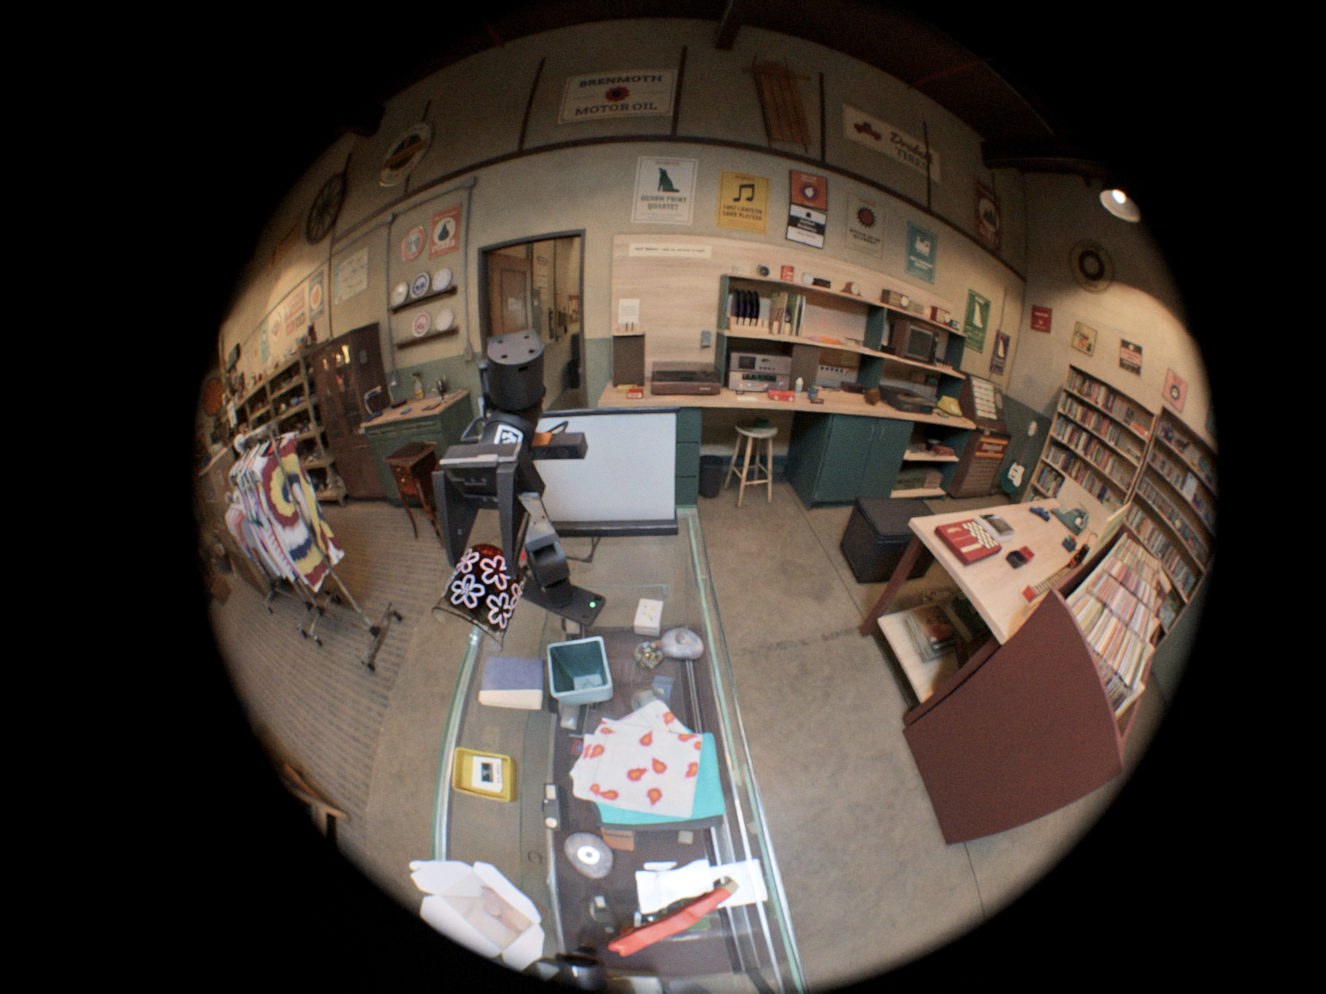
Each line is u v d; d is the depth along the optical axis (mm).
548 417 624
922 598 1781
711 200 1795
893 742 1010
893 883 379
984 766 532
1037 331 2218
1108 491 1464
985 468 2728
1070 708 308
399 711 821
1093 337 1364
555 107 1067
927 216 1851
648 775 315
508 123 1038
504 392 275
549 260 3657
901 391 2381
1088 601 478
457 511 271
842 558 2129
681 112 1304
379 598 1335
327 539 808
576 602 583
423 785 569
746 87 1162
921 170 1557
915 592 1832
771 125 1355
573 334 5566
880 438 2278
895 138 1379
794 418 2804
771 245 2007
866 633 1549
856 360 2588
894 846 551
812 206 1849
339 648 895
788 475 2994
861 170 1642
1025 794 287
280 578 870
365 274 1326
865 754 987
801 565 2065
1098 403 1430
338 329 1465
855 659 1445
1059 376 2046
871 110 1215
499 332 2220
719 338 2223
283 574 586
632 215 1787
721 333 2151
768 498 2655
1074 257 1174
